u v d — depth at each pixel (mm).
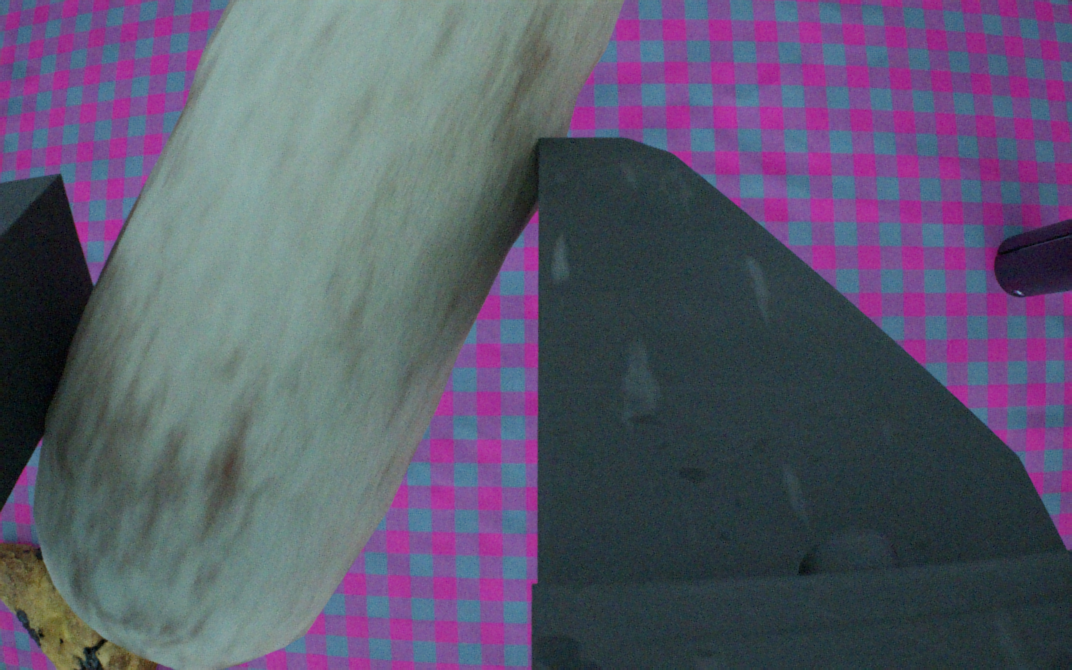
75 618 412
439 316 102
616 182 95
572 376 67
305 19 92
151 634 96
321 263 93
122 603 94
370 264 95
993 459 58
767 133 424
